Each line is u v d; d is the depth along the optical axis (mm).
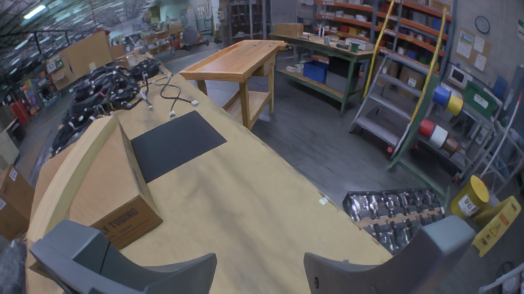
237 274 288
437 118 2142
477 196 676
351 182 1437
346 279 57
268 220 371
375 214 1046
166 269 65
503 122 562
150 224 346
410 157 1567
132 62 1656
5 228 605
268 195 418
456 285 491
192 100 810
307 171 1575
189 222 374
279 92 2759
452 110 821
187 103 791
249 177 462
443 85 1182
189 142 578
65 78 4417
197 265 87
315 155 1713
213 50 5580
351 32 2966
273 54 1613
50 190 249
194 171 487
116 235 291
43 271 161
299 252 312
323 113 2262
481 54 1050
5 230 602
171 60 5215
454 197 1070
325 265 80
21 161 1980
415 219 937
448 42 1381
